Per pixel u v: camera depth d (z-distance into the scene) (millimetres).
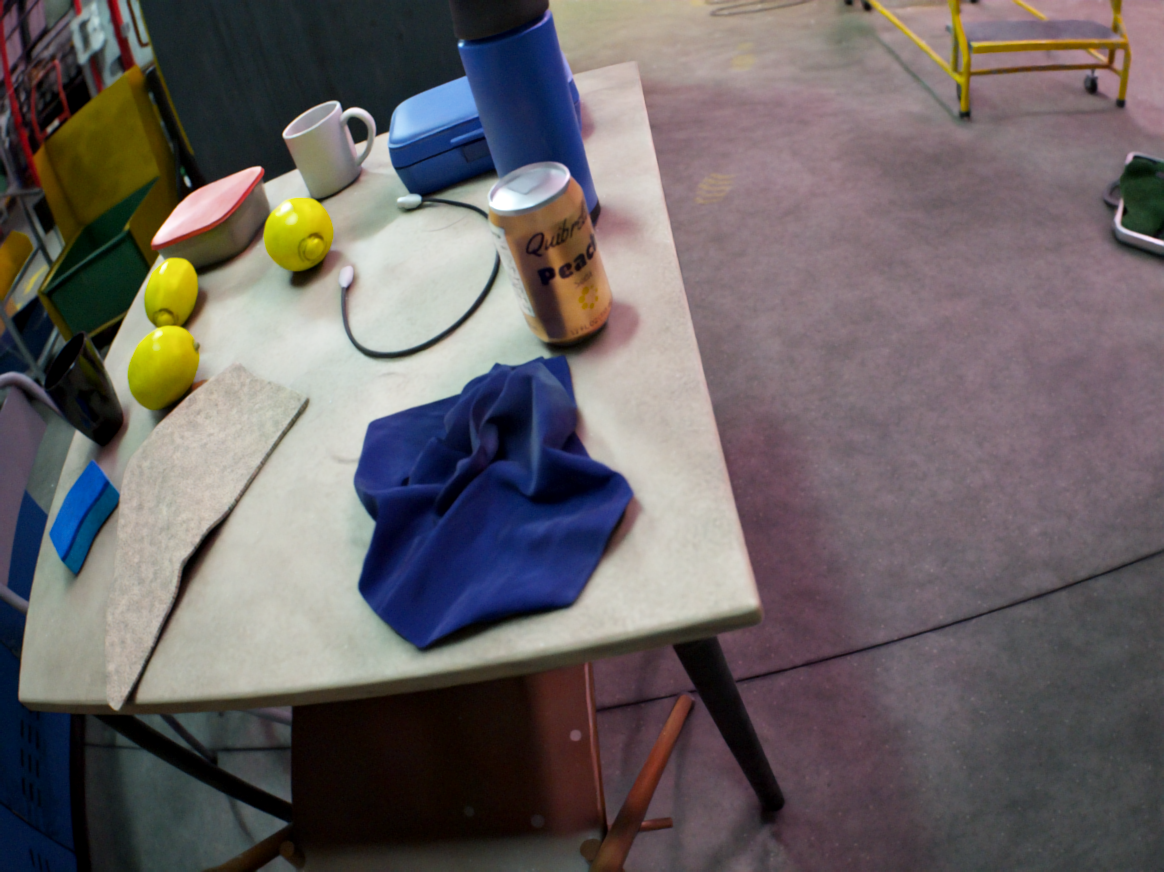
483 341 532
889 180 1929
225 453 475
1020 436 1364
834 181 1939
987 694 1060
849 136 2095
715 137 2146
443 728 621
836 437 1393
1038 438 1357
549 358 506
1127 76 2098
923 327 1562
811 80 2369
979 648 1109
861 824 949
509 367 466
